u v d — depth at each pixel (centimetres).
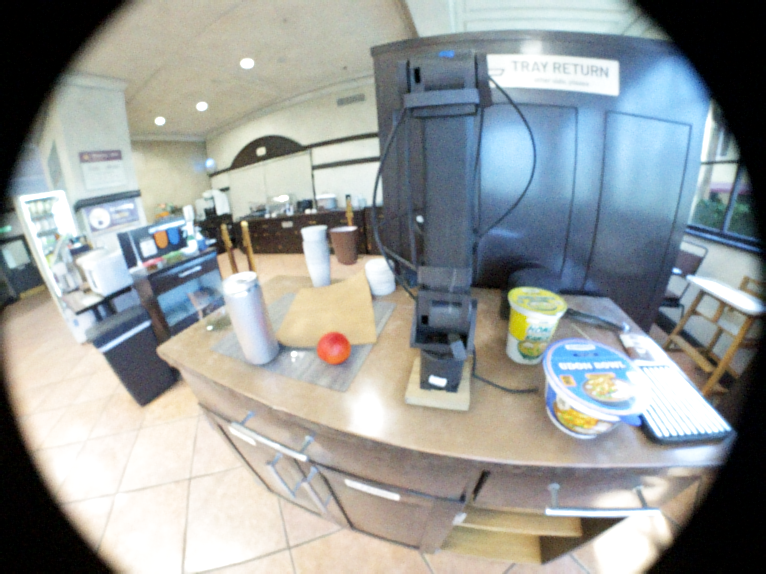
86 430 93.1
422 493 34.0
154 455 90.4
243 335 37.0
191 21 132.3
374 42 233.1
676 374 24.4
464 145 19.7
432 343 29.7
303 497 59.7
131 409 116.3
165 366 137.9
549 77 39.4
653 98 31.5
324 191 460.9
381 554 61.8
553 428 24.4
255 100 364.2
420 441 26.2
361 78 339.4
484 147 52.5
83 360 159.3
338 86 360.0
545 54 37.3
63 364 149.9
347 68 301.3
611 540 48.1
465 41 42.0
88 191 176.5
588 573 42.0
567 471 19.9
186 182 477.6
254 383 36.3
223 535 63.3
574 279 57.1
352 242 63.8
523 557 48.0
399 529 48.3
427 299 28.2
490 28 190.3
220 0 120.3
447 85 17.2
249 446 52.4
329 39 217.7
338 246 63.7
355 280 68.1
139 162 357.5
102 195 192.2
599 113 38.6
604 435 21.4
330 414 30.8
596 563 43.7
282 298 66.8
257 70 260.2
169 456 92.0
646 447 18.0
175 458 91.7
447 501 32.9
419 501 35.7
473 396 31.8
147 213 399.2
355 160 414.3
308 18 172.6
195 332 51.5
